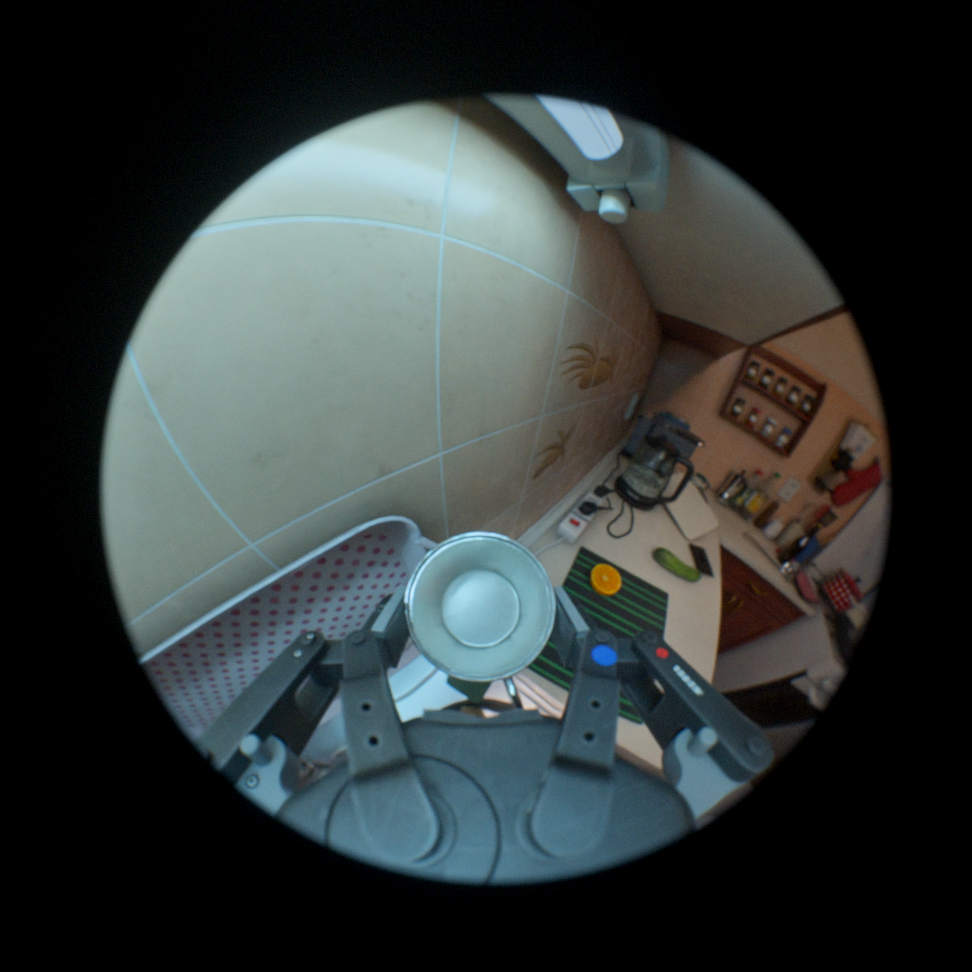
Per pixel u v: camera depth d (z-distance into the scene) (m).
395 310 0.085
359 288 0.065
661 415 0.823
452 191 0.052
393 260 0.066
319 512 0.112
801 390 0.318
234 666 0.072
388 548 0.171
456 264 0.087
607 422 0.562
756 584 0.490
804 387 0.314
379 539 0.160
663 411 0.854
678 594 0.402
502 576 0.147
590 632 0.065
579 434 0.415
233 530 0.069
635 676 0.052
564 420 0.321
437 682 0.264
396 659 0.067
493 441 0.215
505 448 0.239
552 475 0.418
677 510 0.607
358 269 0.059
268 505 0.083
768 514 0.568
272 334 0.050
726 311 0.203
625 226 0.126
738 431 0.626
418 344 0.106
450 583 0.141
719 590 0.400
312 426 0.087
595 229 0.124
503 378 0.175
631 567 0.465
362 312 0.074
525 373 0.192
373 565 0.165
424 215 0.056
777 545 0.532
